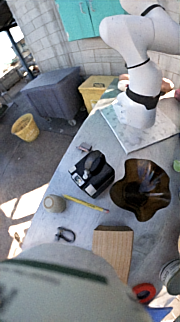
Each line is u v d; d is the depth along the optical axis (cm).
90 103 129.2
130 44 13.9
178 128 36.6
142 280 18.3
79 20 39.5
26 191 136.9
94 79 114.3
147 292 15.2
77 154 39.9
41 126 187.8
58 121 182.9
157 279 17.0
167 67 72.7
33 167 151.2
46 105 135.8
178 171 29.4
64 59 112.0
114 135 40.4
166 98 45.7
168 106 42.8
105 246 18.8
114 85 57.0
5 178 155.2
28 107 240.3
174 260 17.7
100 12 28.4
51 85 98.3
